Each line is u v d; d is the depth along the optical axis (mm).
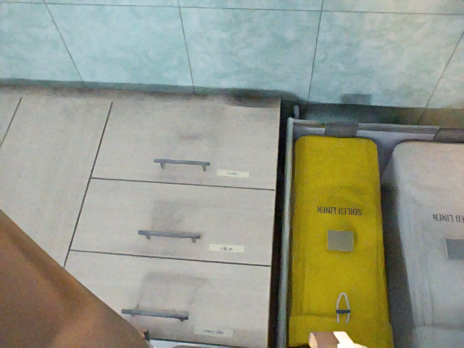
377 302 1267
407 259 1361
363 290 1290
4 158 1444
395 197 1526
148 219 1311
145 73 1572
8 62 1593
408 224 1399
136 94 1644
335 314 1259
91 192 1366
